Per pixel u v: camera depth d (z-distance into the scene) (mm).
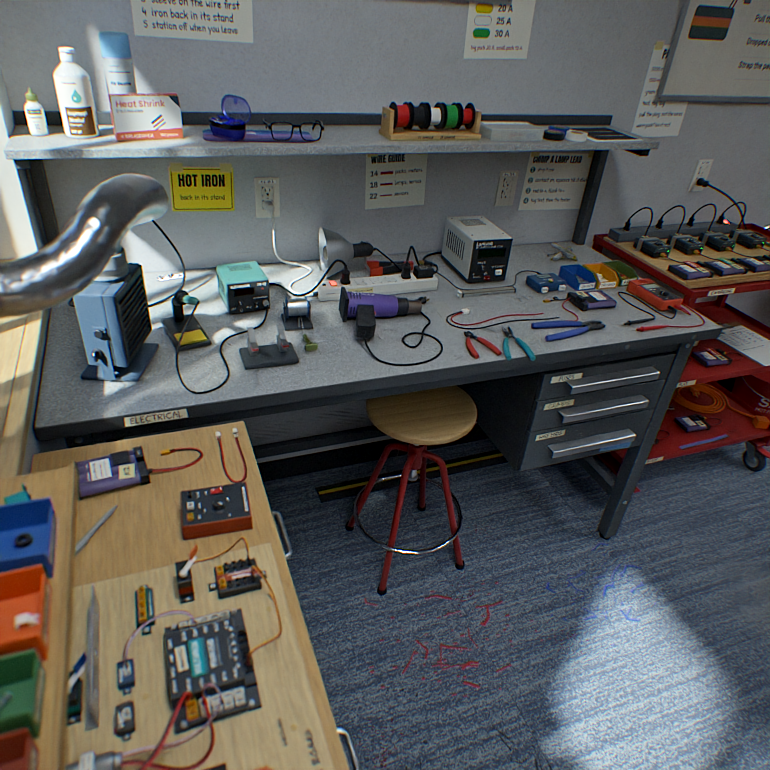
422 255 2024
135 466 1085
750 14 2001
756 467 2604
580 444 1824
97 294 1182
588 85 1941
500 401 1877
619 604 2010
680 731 1675
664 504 2425
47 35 1395
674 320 1750
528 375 1711
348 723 1628
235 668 763
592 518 2332
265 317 1562
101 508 1028
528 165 2020
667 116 2108
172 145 1402
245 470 1127
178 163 1637
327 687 1706
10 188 1413
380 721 1639
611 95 1989
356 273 1863
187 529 971
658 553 2208
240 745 717
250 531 1010
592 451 1907
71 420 1183
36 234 1526
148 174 1628
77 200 1602
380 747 1583
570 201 2158
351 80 1680
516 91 1867
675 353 1796
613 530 2213
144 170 1619
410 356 1476
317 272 1848
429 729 1630
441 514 2292
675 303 1792
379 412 1752
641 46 1933
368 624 1881
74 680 722
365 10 1598
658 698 1749
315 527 2193
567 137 1786
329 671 1745
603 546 2217
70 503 729
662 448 2399
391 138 1607
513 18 1742
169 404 1248
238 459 1155
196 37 1497
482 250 1800
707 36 1989
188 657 771
